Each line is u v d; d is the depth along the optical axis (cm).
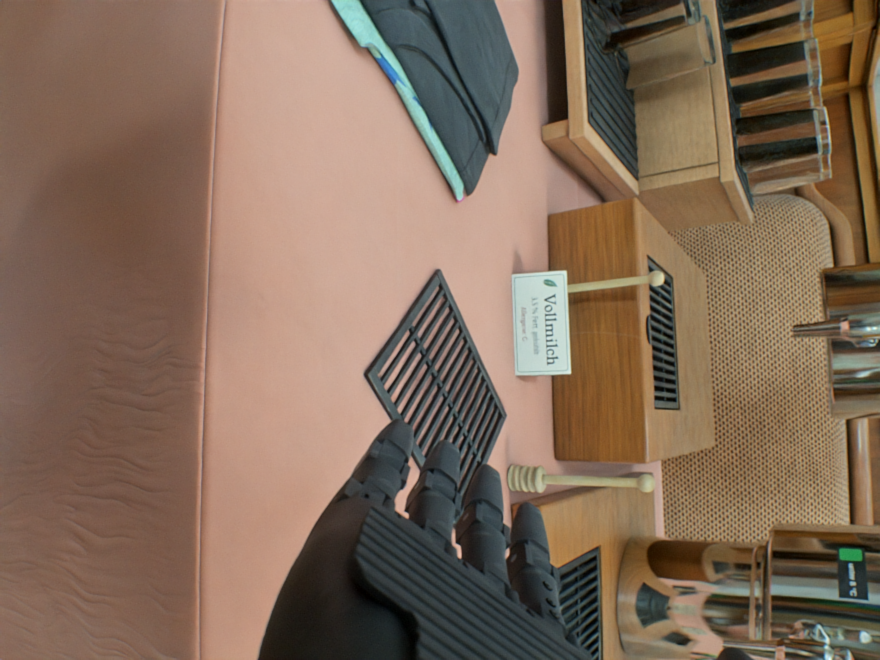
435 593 10.8
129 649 27.0
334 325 32.7
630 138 69.3
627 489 66.8
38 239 34.7
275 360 29.1
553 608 17.4
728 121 68.0
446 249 43.1
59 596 29.9
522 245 54.2
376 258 36.2
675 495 124.9
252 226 28.5
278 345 29.3
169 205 27.7
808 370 117.4
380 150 37.3
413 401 37.8
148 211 28.4
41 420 32.9
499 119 47.5
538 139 59.1
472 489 22.2
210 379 26.1
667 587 59.3
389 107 38.3
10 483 31.9
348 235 34.2
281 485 28.9
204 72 27.6
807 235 119.7
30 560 30.4
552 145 60.5
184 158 27.6
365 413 34.4
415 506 18.3
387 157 37.8
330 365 32.3
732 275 124.2
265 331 28.7
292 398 29.8
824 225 119.9
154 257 27.9
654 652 60.5
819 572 51.7
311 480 30.5
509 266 51.7
